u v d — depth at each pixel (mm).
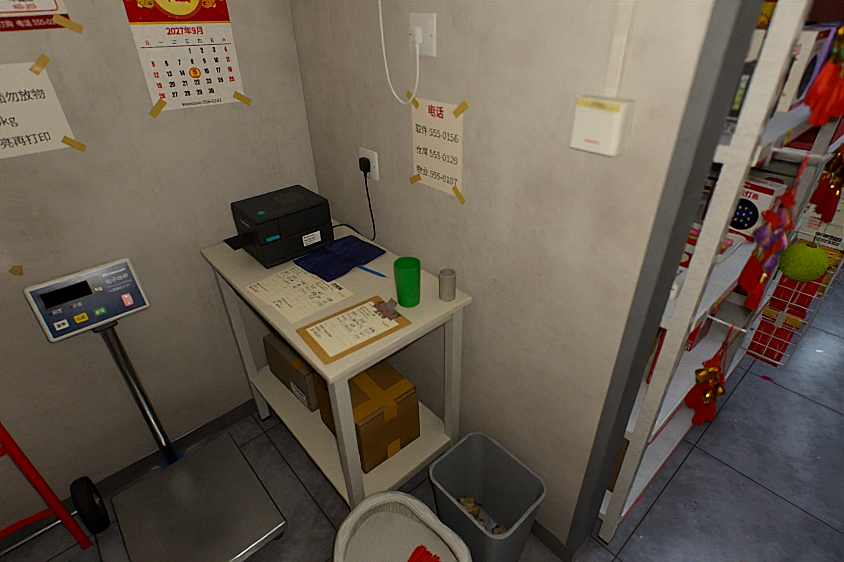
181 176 1376
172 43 1231
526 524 1242
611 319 935
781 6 673
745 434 1780
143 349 1501
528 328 1131
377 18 1128
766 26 1053
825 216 1268
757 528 1469
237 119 1421
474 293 1241
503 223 1063
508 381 1272
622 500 1308
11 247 1169
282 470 1682
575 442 1156
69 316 1214
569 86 818
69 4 1068
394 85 1172
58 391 1376
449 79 1025
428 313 1161
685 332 975
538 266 1031
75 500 1404
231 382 1786
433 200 1226
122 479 1626
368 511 1174
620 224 842
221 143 1417
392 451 1437
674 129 714
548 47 820
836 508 1520
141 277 1410
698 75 660
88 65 1133
